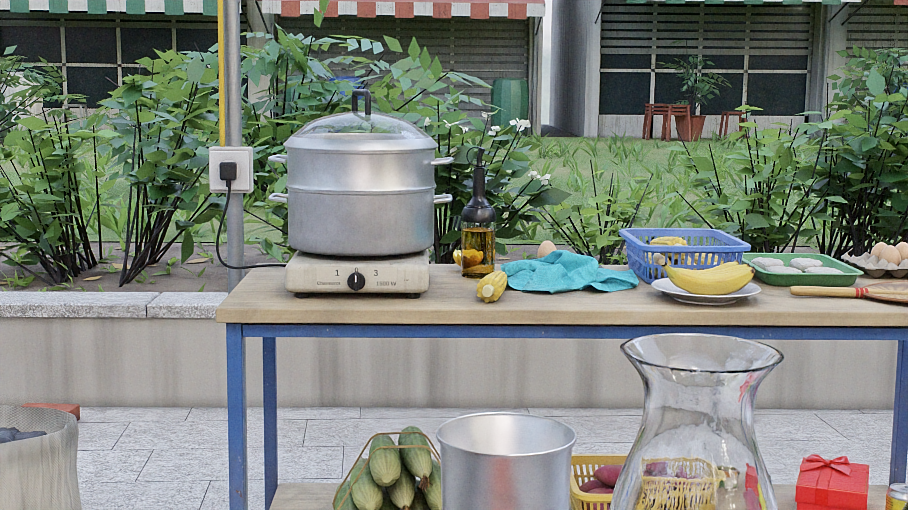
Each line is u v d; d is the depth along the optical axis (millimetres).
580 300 2177
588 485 2472
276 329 2100
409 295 2178
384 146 2146
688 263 2375
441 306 2107
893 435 2653
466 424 855
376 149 2139
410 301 2151
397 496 2277
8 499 2267
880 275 2443
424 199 2230
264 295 2197
